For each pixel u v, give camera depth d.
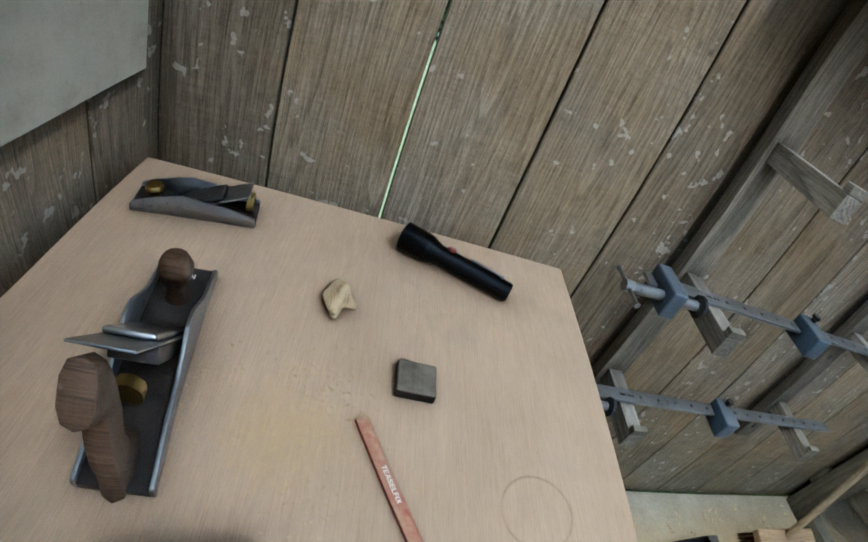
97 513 0.258
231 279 0.472
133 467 0.282
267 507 0.311
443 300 0.565
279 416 0.373
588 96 0.643
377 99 0.648
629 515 0.405
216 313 0.432
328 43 0.595
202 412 0.349
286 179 0.727
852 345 0.822
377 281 0.551
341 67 0.617
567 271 0.849
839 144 0.670
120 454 0.254
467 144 0.694
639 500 1.434
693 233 0.795
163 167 0.578
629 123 0.668
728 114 0.650
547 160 0.710
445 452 0.402
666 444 1.271
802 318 0.773
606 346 0.982
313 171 0.719
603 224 0.784
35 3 0.317
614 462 0.452
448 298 0.571
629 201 0.755
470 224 0.784
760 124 0.657
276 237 0.549
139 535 0.260
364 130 0.678
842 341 0.821
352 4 0.562
